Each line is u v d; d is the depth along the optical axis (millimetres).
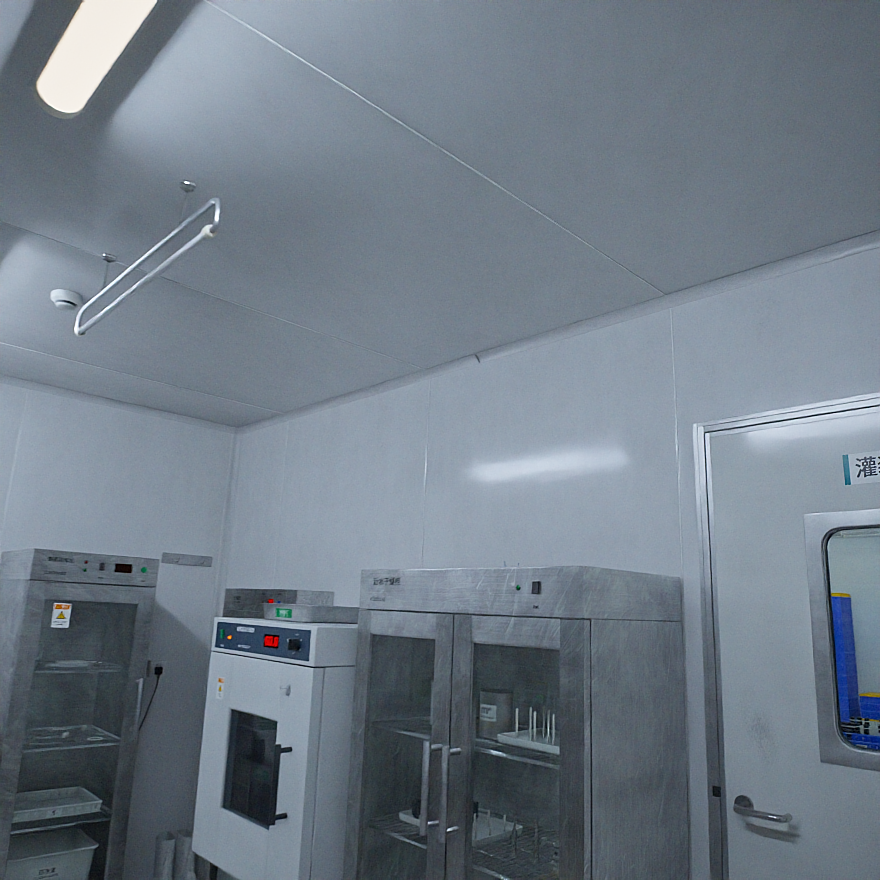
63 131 1581
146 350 2995
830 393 1880
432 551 2880
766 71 1322
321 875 2158
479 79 1384
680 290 2241
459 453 2878
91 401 3721
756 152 1559
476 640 1951
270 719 2382
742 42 1257
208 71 1387
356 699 2267
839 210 1761
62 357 3123
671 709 1934
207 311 2564
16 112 1520
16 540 3375
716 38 1252
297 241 2042
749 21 1210
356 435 3424
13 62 1371
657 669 1913
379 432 3296
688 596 2058
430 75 1379
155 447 3930
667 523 2154
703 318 2201
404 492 3081
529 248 2028
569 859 1611
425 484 2991
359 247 2063
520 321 2541
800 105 1405
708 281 2175
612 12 1209
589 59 1319
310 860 2144
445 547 2830
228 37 1299
